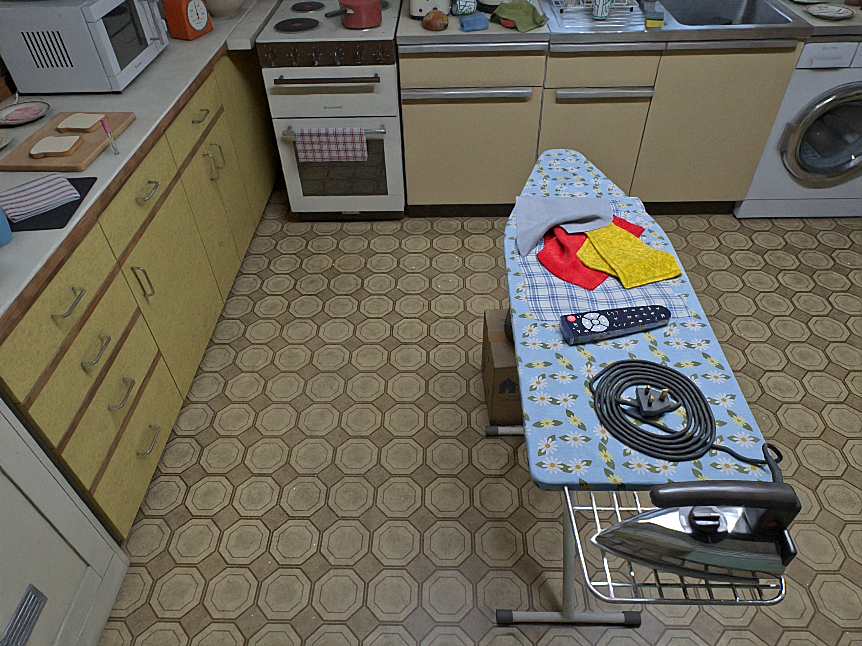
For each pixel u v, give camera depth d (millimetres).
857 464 1893
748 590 1616
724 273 2615
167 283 1915
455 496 1851
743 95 2476
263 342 2380
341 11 2273
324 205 2857
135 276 1720
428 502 1838
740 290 2528
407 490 1871
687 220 2924
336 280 2657
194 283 2117
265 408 2131
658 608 1589
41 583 1359
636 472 890
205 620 1600
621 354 1068
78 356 1454
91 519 1538
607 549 810
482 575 1667
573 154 1622
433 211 2984
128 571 1705
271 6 2679
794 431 1993
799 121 2534
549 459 911
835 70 2418
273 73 2437
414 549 1729
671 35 2303
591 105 2520
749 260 2677
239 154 2579
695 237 2818
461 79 2459
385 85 2459
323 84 2463
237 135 2555
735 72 2413
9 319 1195
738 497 718
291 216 3054
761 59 2377
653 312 1117
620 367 1039
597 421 961
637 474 887
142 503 1864
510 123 2582
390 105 2516
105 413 1567
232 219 2492
